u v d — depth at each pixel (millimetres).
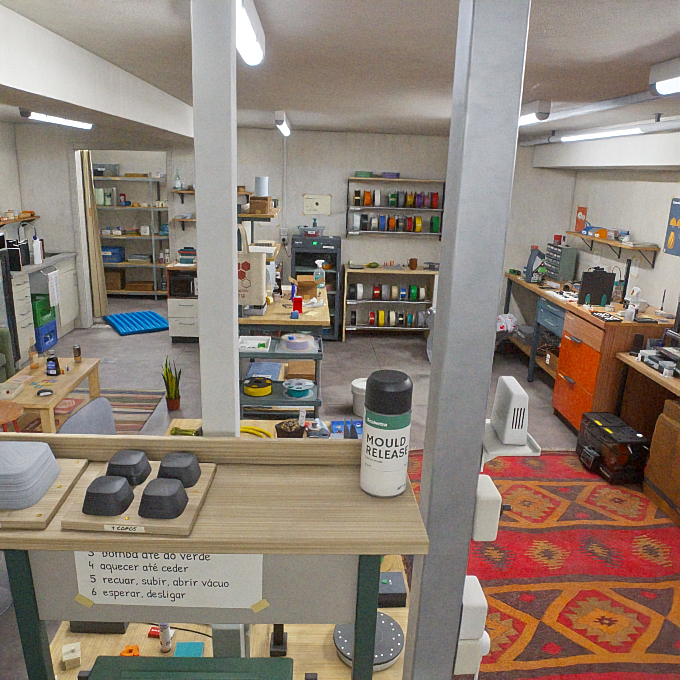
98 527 683
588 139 4572
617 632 2373
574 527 3120
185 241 6435
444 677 1038
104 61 2386
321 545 687
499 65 748
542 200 5862
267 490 792
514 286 6107
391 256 6590
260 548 684
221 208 905
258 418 4399
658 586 2661
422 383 5272
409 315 6505
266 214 3626
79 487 777
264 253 3575
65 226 6323
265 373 4699
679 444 3159
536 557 2862
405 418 759
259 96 3491
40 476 733
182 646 1313
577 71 2268
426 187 6389
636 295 4032
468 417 890
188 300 6024
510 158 782
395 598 1481
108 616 922
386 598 1480
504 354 6234
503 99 760
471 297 836
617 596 2589
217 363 977
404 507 763
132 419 4276
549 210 5895
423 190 6397
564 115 3496
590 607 2520
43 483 737
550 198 5860
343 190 6358
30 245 6363
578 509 3300
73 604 913
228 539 682
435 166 6329
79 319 6605
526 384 5339
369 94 3240
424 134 6146
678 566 2806
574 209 5848
